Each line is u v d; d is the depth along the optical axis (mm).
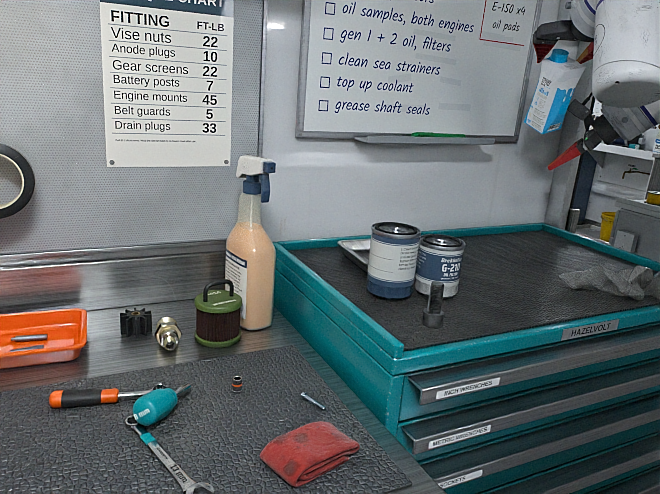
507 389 850
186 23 902
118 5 852
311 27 1007
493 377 774
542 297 961
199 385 770
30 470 591
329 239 1149
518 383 858
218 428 682
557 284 1031
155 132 931
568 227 1407
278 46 999
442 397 740
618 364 965
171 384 767
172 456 628
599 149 5030
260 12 949
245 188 907
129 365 813
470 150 1264
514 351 835
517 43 1221
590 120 1149
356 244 1118
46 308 942
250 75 974
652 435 1095
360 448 665
